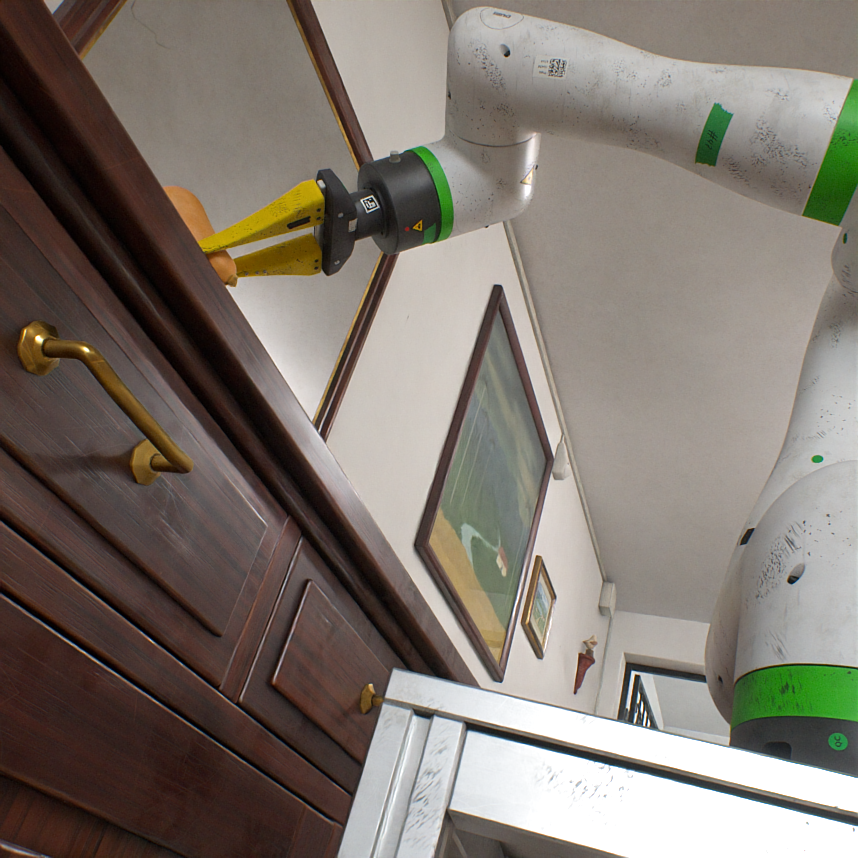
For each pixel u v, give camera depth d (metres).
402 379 1.794
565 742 0.390
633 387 2.778
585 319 2.581
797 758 0.497
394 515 1.800
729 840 0.362
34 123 0.357
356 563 0.649
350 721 0.661
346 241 0.966
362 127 1.568
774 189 0.821
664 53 1.847
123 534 0.423
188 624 0.480
